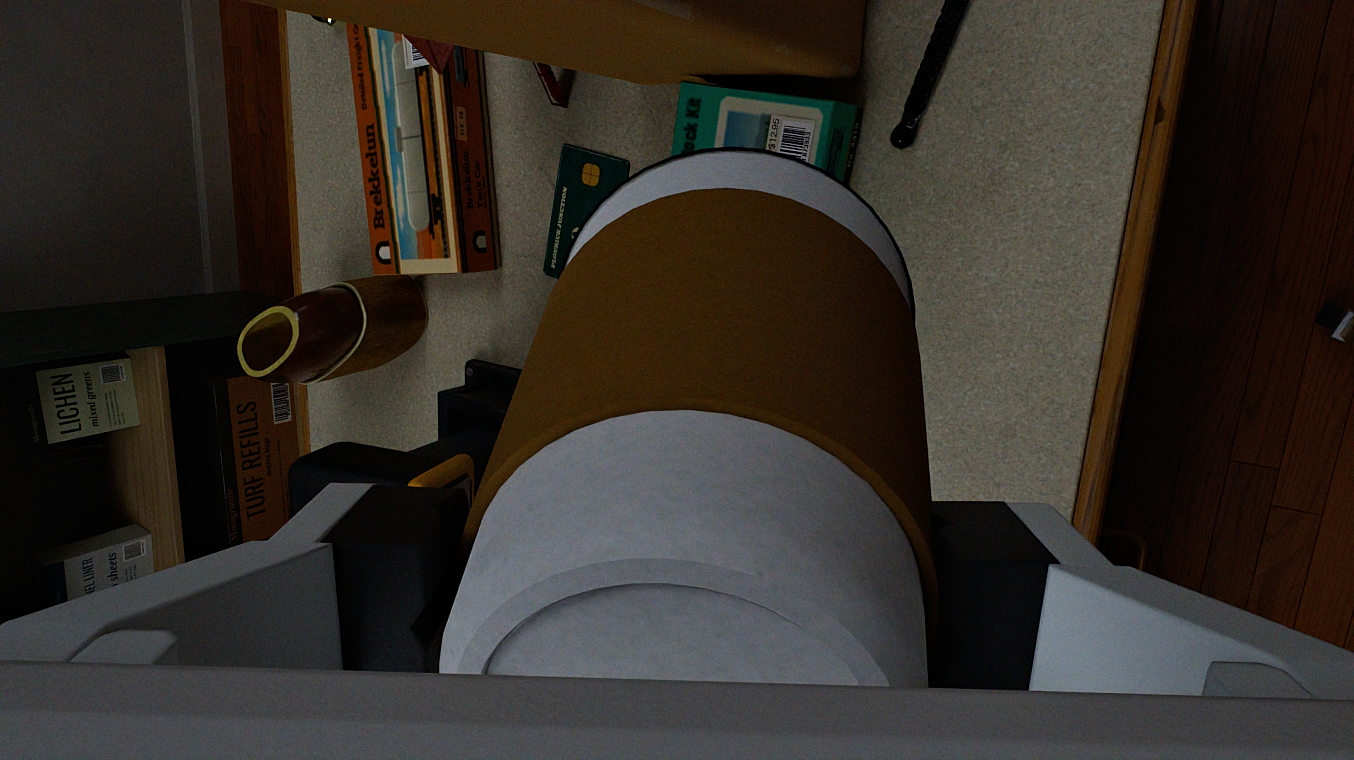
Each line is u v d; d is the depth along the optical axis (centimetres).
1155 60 35.8
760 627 6.6
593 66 42.3
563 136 52.9
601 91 50.8
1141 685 7.0
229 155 227.0
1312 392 109.5
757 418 7.6
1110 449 39.3
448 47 42.2
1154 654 6.9
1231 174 110.0
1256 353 111.9
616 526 6.5
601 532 6.5
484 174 55.7
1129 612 7.0
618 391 7.9
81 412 173.1
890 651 6.6
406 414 65.8
